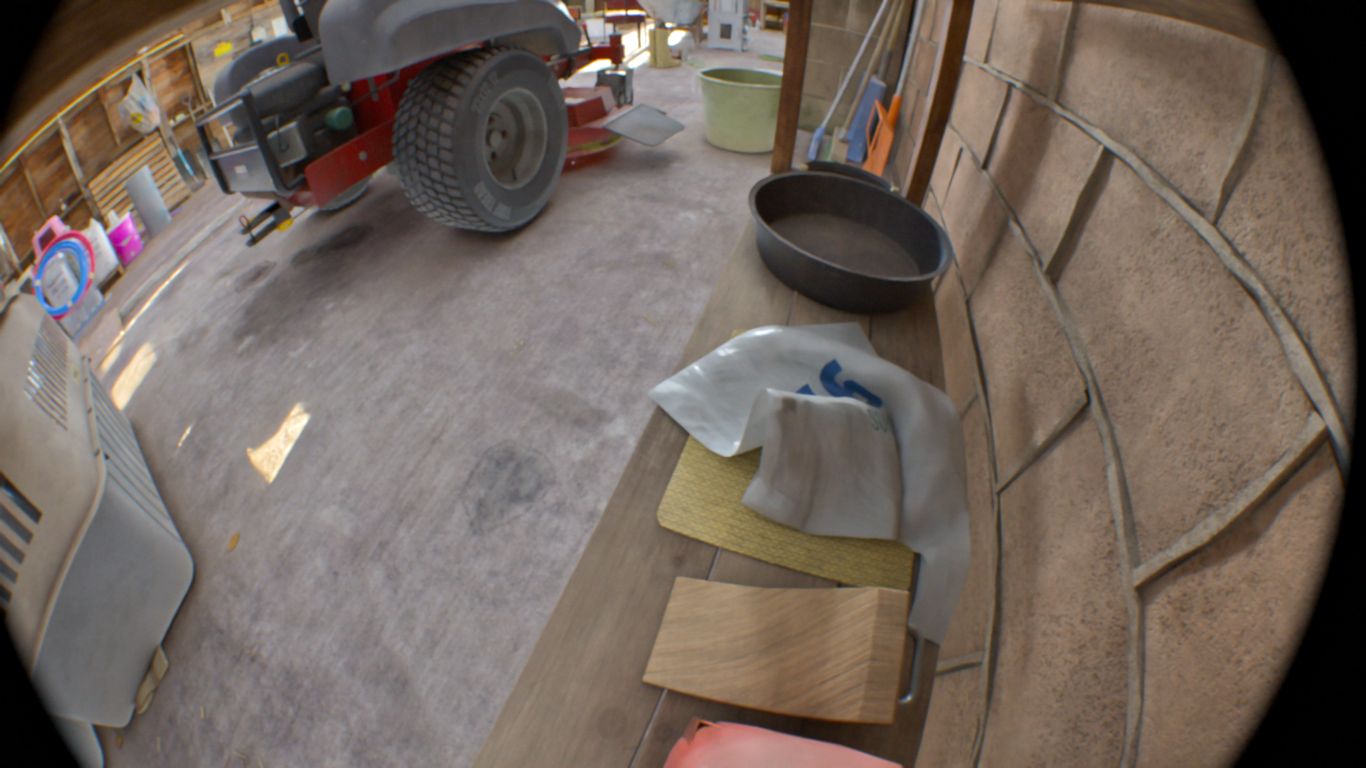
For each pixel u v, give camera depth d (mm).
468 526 693
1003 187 574
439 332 1026
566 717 280
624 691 297
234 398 871
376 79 987
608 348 981
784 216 780
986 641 325
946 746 292
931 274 536
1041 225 439
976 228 690
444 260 1249
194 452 740
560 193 1526
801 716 228
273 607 536
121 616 297
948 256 572
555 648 321
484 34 859
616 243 1276
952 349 727
